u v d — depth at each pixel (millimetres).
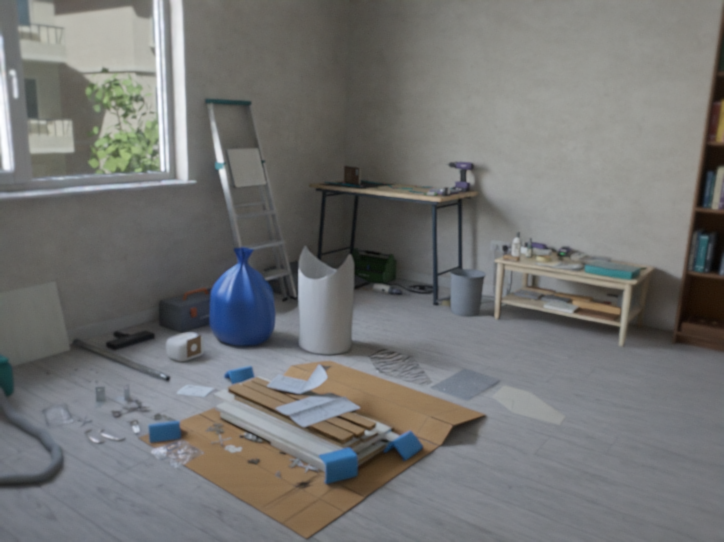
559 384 3304
